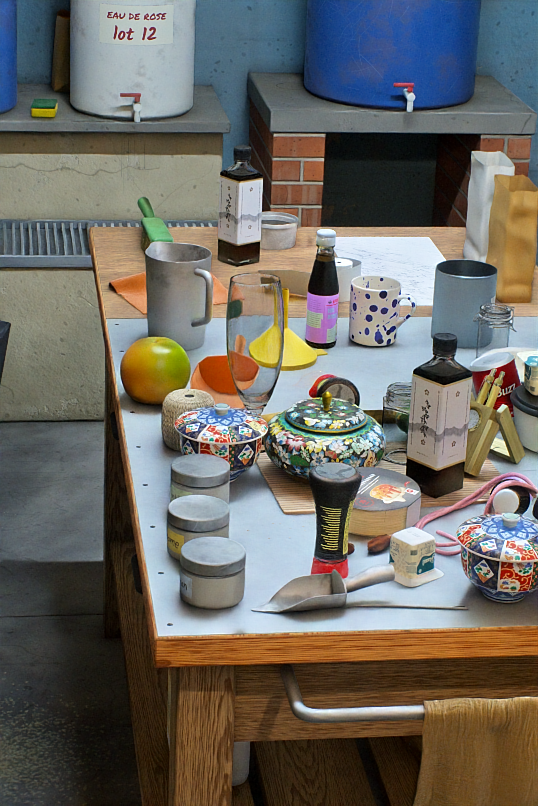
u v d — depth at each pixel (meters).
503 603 2.205
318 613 2.163
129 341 3.006
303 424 2.467
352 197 5.542
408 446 2.479
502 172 3.367
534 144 5.558
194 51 5.320
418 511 2.393
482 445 2.523
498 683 2.235
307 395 2.813
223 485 2.393
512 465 2.594
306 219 5.028
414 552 2.232
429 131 4.984
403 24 4.873
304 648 2.124
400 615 2.167
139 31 4.811
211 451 2.449
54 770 3.361
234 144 5.435
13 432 4.824
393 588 2.230
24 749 3.422
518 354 2.663
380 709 2.100
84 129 4.882
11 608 3.929
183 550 2.171
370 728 2.234
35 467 4.620
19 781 3.323
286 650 2.122
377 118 4.952
